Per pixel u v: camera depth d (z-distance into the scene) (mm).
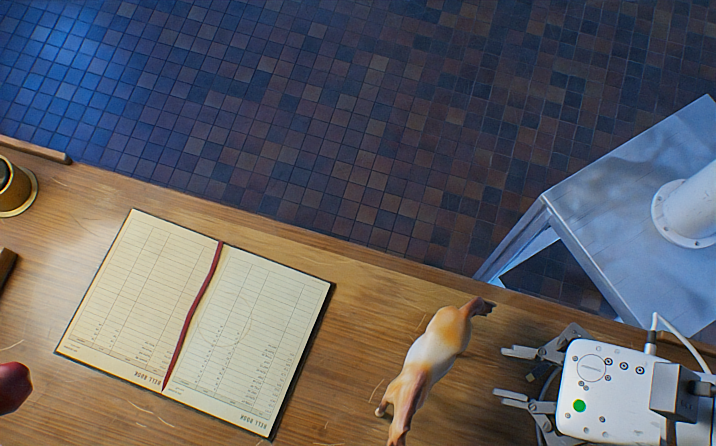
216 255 872
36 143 1911
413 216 1853
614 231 1088
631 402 616
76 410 812
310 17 2070
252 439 804
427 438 807
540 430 808
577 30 2068
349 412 816
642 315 1042
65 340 831
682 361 843
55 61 2004
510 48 2043
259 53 2023
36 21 2050
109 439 801
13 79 1981
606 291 1088
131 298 849
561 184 1115
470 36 2055
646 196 1110
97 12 2065
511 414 818
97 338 832
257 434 803
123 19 2057
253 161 1902
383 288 869
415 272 877
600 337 851
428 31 2059
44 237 885
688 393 534
